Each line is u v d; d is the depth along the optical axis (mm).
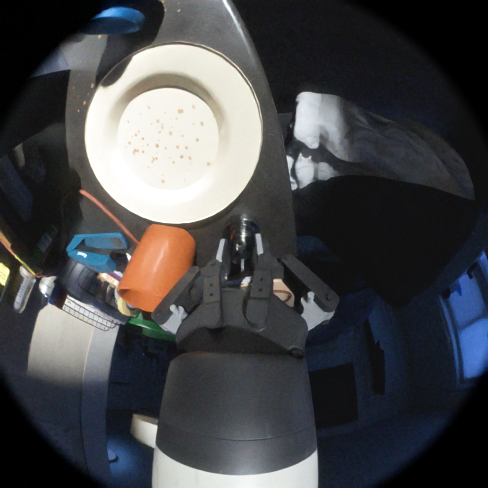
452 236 91
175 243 166
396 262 236
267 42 275
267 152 119
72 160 96
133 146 102
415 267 182
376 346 1799
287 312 84
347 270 1126
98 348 357
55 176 101
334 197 371
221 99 75
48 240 144
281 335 74
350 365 1994
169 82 64
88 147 81
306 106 247
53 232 156
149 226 177
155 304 182
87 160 103
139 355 2976
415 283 190
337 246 477
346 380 1839
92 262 159
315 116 249
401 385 1186
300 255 1433
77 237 188
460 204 62
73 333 288
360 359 1990
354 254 415
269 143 112
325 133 259
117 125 82
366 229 317
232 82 65
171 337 1096
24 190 82
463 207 58
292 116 287
